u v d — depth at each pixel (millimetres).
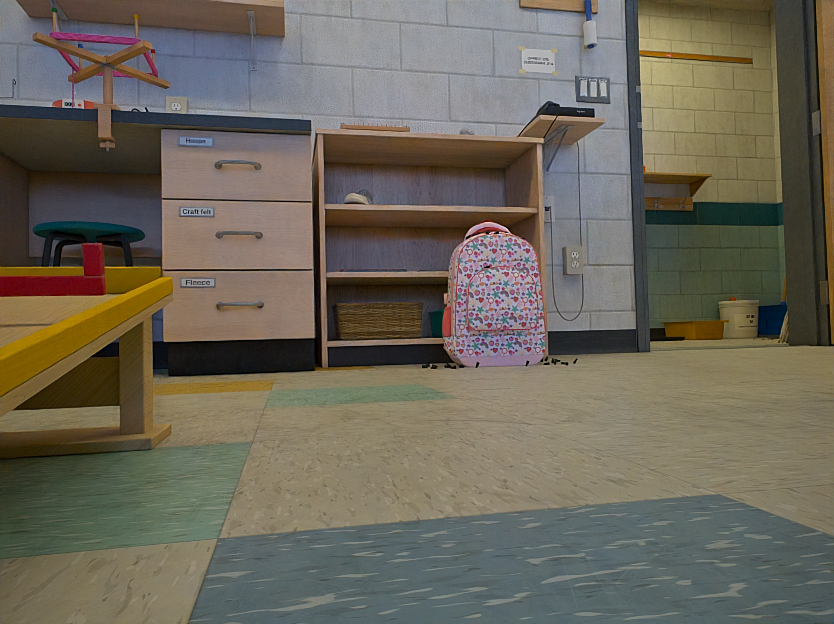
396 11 2488
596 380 1259
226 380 1537
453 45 2532
